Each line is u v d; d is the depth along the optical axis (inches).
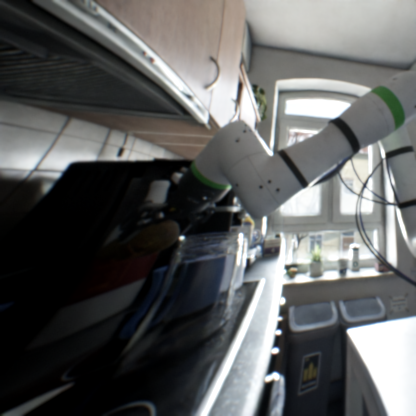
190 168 21.67
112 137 37.61
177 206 22.36
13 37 18.41
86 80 22.79
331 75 94.02
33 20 16.93
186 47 24.29
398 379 17.98
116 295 25.63
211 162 20.69
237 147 20.14
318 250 79.24
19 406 17.94
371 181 96.90
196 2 26.85
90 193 29.78
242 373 13.38
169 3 22.30
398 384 17.65
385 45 89.33
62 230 28.93
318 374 59.47
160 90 23.89
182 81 23.93
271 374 20.27
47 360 21.64
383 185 97.75
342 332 65.81
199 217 26.11
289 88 94.80
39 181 32.51
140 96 24.53
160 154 47.04
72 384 17.42
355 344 21.38
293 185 19.74
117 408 14.32
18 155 31.13
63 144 33.38
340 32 82.61
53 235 28.80
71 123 33.76
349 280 75.78
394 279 80.84
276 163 19.65
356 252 83.75
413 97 23.41
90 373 17.83
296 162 19.81
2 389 20.44
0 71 25.33
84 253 29.12
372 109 22.07
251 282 26.22
